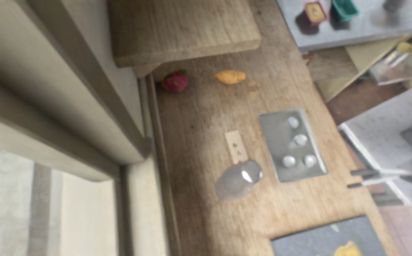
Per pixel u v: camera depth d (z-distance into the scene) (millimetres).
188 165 713
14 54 143
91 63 203
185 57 326
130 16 328
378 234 668
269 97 827
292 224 664
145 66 458
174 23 327
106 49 285
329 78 1373
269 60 893
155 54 307
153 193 398
